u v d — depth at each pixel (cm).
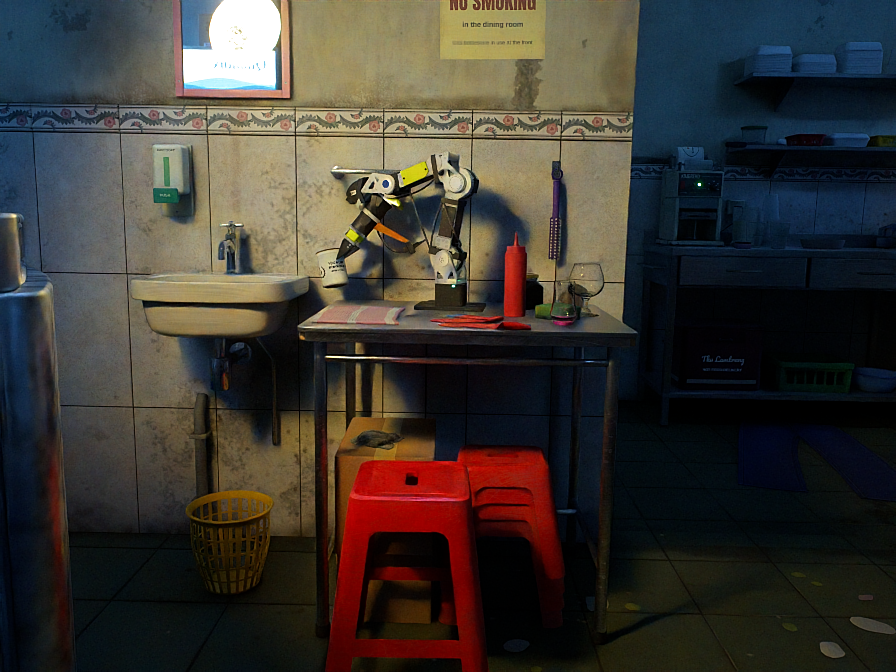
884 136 367.4
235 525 186.5
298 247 215.1
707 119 386.6
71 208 214.4
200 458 220.3
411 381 220.6
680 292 400.3
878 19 378.0
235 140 210.9
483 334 159.5
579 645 172.8
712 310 401.5
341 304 201.9
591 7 204.1
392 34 205.9
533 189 211.7
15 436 88.1
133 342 220.1
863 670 164.9
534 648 171.3
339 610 144.4
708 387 361.5
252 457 224.8
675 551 223.0
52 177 213.1
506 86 207.5
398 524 143.5
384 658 166.3
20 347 87.5
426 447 178.9
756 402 408.7
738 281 344.5
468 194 190.2
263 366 220.5
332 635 145.2
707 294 400.3
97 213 214.5
